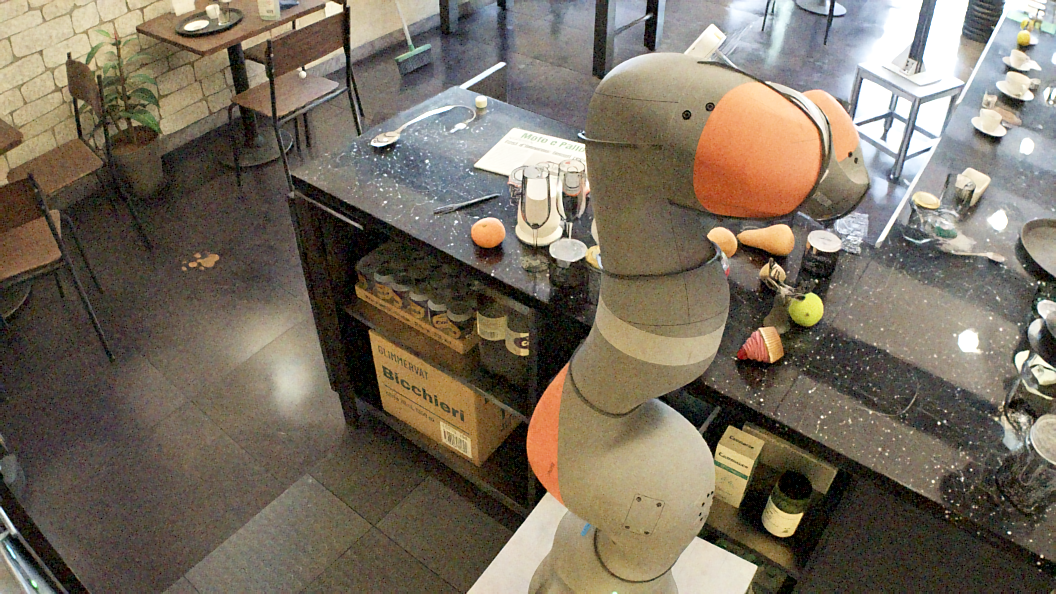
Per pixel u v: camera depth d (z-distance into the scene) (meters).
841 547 1.327
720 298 0.742
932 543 1.177
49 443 2.343
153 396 2.527
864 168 0.966
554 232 1.642
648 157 0.665
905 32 5.333
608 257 0.749
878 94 4.413
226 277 3.033
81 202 3.503
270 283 3.002
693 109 0.630
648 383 0.775
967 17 5.295
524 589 1.175
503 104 2.129
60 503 2.159
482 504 2.220
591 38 4.951
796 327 1.424
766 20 5.333
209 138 3.957
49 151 2.993
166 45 3.577
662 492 0.829
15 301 2.885
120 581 1.968
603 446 0.851
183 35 3.148
